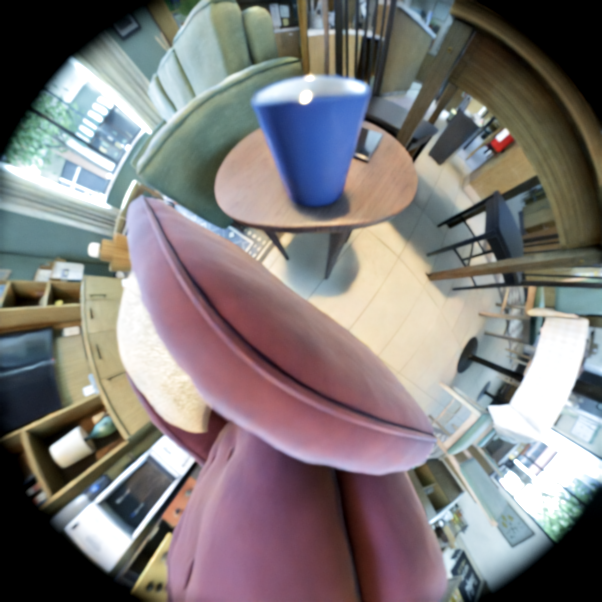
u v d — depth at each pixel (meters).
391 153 0.085
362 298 0.615
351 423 0.050
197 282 0.056
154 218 0.053
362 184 0.097
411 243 0.562
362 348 0.235
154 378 0.075
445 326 0.577
